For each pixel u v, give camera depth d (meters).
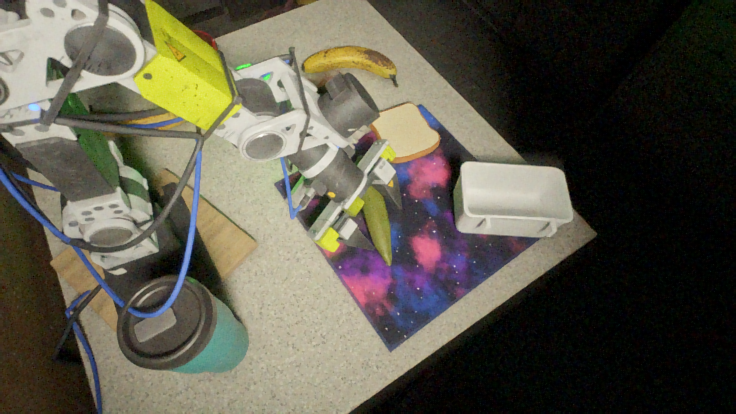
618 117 1.533
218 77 0.304
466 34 1.859
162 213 0.324
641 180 1.492
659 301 1.271
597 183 1.480
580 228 0.562
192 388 0.452
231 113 0.314
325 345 0.478
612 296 1.275
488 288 0.517
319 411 0.444
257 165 0.599
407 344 0.481
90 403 0.489
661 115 1.328
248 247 0.519
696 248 1.364
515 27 1.695
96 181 0.321
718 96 1.161
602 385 1.148
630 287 1.291
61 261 0.503
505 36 1.843
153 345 0.316
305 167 0.430
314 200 0.568
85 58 0.222
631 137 1.525
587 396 1.133
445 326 0.492
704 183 1.370
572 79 1.571
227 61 0.702
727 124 1.175
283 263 0.526
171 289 0.338
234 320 0.402
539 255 0.541
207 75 0.288
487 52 1.804
